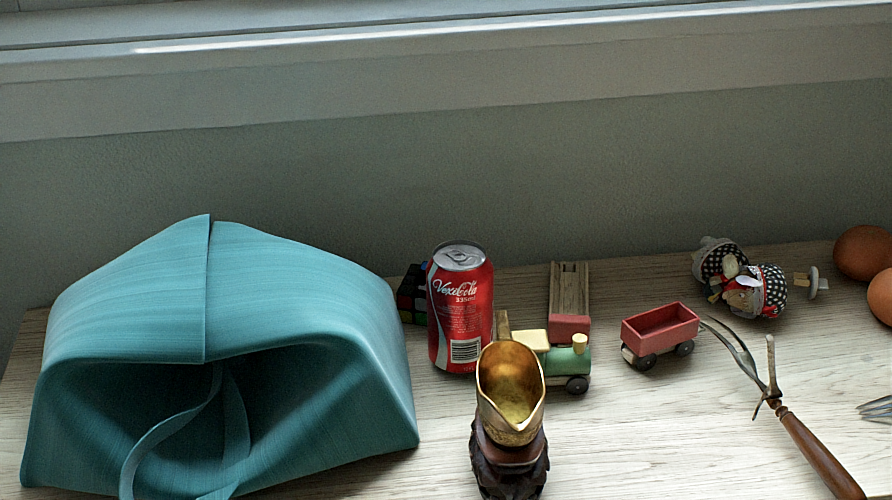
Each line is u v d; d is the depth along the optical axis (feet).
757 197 3.764
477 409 2.886
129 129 3.307
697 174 3.682
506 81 3.357
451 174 3.574
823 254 3.752
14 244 3.539
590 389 3.187
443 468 2.930
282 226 3.615
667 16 3.231
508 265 3.810
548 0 3.336
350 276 3.024
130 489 2.679
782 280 3.349
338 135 3.446
